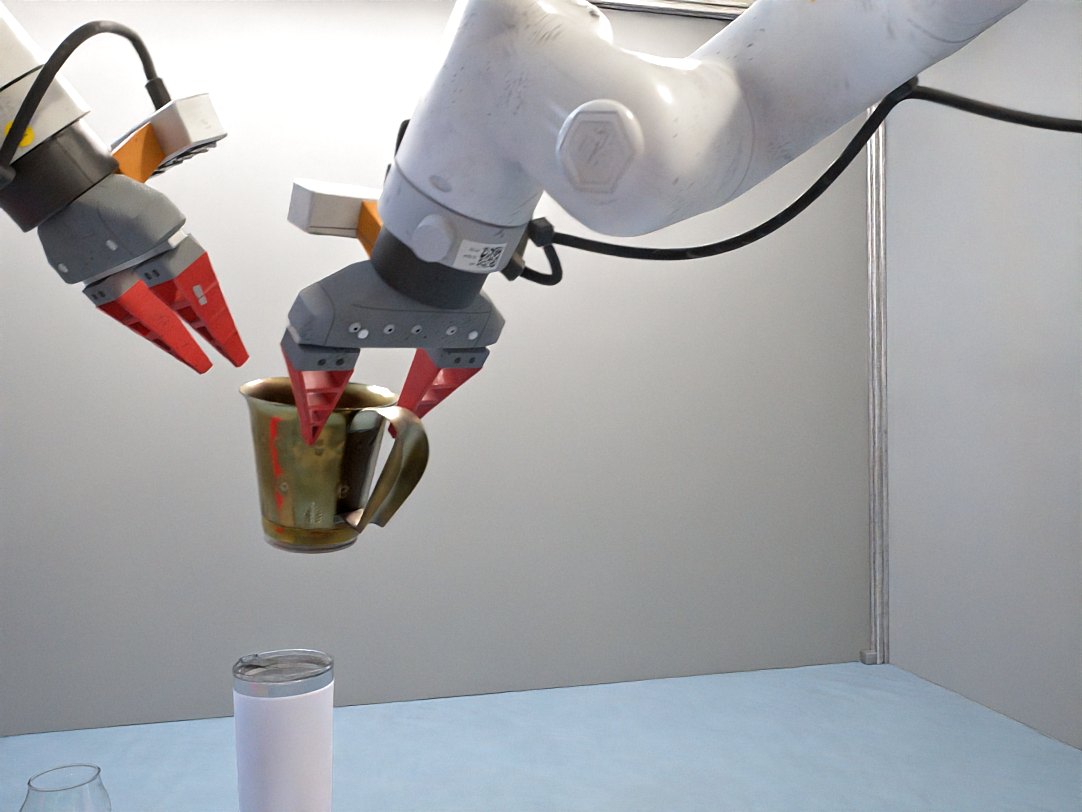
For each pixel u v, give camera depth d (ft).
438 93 1.385
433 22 4.182
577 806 3.065
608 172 1.216
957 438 4.158
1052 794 3.119
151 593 3.906
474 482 4.235
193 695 3.948
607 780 3.273
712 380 4.515
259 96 4.003
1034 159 3.689
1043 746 3.547
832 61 1.385
